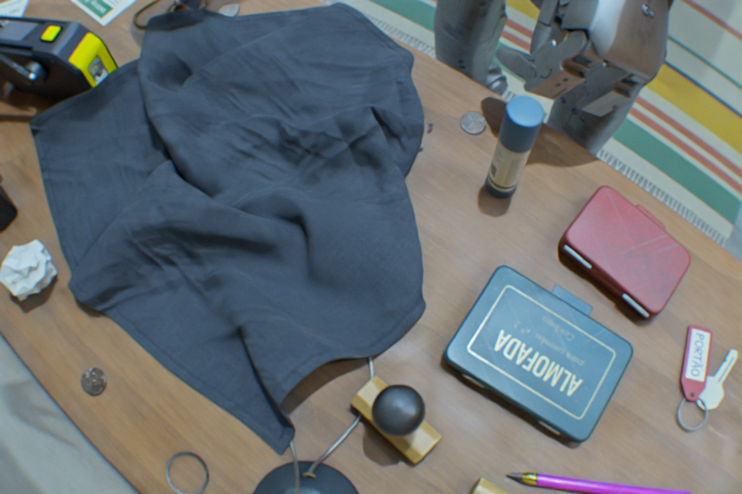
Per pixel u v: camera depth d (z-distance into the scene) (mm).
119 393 376
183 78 458
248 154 436
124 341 391
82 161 448
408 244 399
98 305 389
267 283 403
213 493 350
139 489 351
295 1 508
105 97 458
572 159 436
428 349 384
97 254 380
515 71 380
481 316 374
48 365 384
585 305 378
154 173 403
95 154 450
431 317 392
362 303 393
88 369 381
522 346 365
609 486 336
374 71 465
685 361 369
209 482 353
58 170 446
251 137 434
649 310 367
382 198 414
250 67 459
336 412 370
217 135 441
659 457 348
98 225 420
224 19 495
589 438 357
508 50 390
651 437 354
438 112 454
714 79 1446
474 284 400
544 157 437
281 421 364
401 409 300
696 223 1278
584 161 435
